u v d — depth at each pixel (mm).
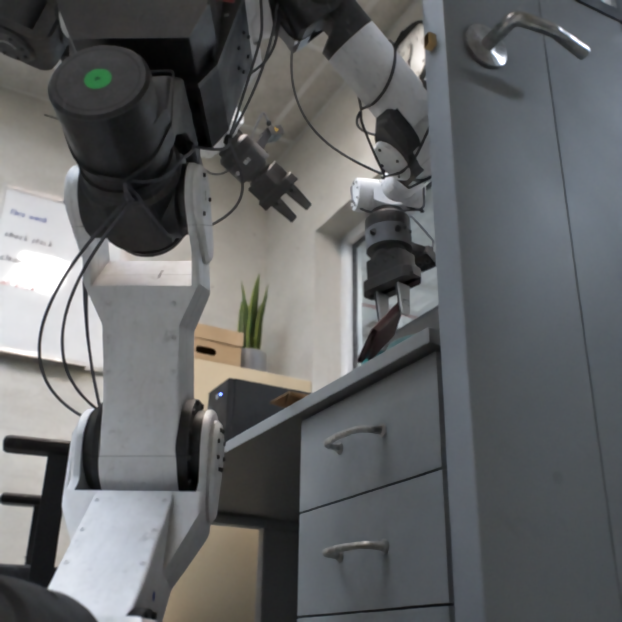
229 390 2362
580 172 980
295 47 1234
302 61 3247
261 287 3701
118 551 894
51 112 3491
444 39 956
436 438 1060
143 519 949
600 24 1130
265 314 3624
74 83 846
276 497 2116
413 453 1100
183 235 1033
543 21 946
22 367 3031
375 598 1108
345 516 1226
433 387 1091
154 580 897
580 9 1120
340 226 3290
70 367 3105
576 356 856
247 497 2123
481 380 782
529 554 731
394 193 1410
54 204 3325
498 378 793
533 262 880
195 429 1043
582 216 950
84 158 890
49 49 1204
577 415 825
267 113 3557
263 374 2962
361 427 1175
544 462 780
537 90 1002
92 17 986
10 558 2773
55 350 3103
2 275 3108
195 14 982
